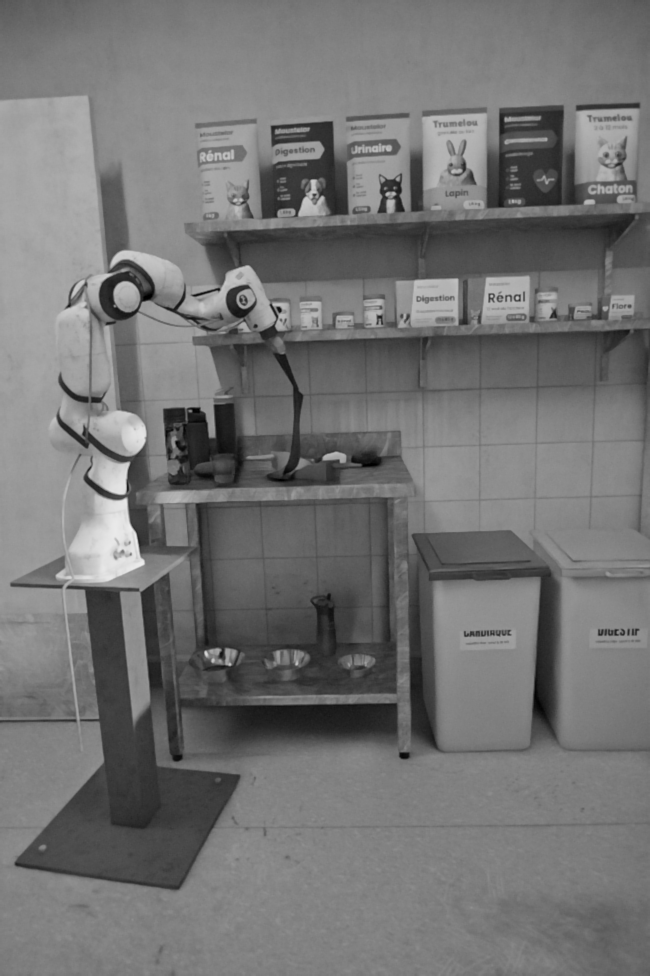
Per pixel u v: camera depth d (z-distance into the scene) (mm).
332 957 1407
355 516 2482
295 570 2530
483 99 2207
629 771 1990
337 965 1388
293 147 2094
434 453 2427
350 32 2184
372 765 2073
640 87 2181
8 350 2153
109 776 1797
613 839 1715
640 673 2031
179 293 1729
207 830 1790
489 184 2256
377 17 2173
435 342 2353
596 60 2171
